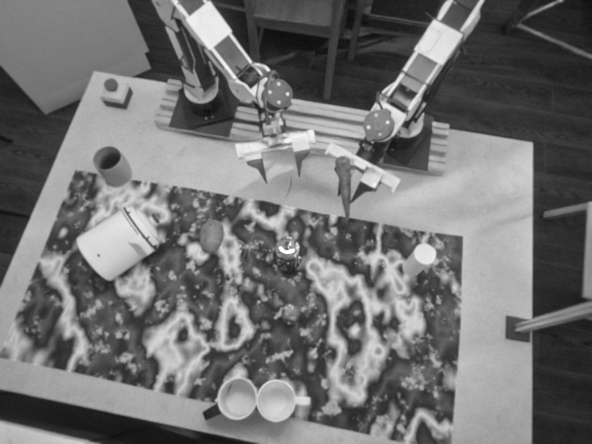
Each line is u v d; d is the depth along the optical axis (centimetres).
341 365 111.8
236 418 99.5
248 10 186.3
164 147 133.6
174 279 119.3
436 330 115.0
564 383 180.1
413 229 124.9
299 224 125.1
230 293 118.0
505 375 111.4
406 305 117.3
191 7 92.4
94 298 117.3
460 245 123.2
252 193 128.5
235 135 131.3
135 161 131.9
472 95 229.2
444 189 129.4
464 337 114.6
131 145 133.8
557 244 201.0
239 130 132.0
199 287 118.6
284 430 106.6
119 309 116.4
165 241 123.0
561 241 201.5
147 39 240.6
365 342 113.8
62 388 109.6
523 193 129.1
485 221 125.9
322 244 123.0
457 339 114.2
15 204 206.1
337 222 125.4
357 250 122.5
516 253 122.6
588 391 179.1
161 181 129.6
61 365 111.4
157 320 115.4
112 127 136.0
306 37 241.8
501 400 109.3
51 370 111.1
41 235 123.5
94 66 214.2
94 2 187.3
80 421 135.9
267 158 132.6
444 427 107.0
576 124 223.4
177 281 119.1
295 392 109.5
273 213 126.1
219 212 126.2
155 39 240.6
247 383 109.7
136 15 246.4
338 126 131.9
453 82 232.0
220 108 131.4
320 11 189.1
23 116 222.9
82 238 109.4
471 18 91.9
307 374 111.0
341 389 109.8
